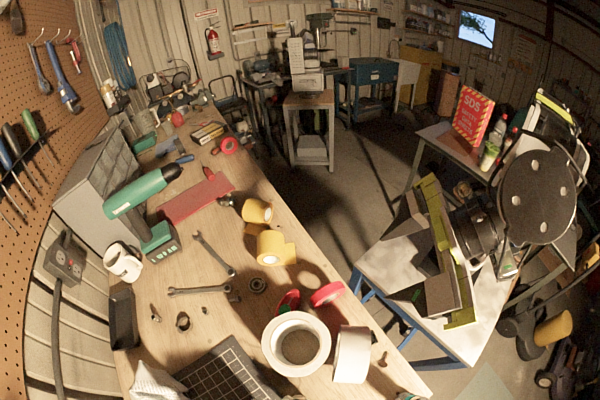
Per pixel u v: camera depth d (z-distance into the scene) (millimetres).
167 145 935
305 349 351
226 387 293
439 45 2585
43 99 234
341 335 285
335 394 282
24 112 145
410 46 2619
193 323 391
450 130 1087
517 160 85
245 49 1881
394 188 1888
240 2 1463
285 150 2451
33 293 147
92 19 465
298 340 365
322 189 1949
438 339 304
